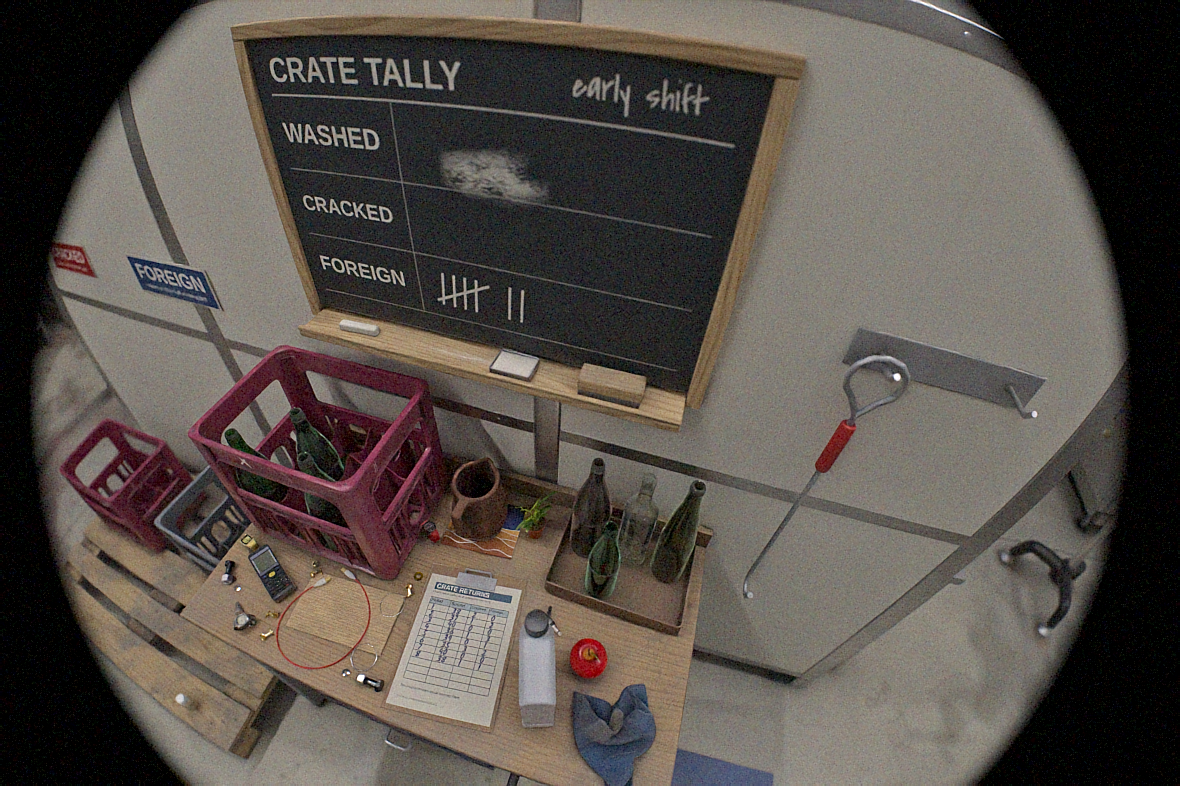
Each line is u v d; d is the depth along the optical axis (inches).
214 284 42.91
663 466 41.29
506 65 23.34
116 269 46.55
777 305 28.63
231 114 30.05
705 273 27.92
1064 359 24.69
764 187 23.57
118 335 56.23
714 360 31.43
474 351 36.87
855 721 61.52
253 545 41.69
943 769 55.75
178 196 36.62
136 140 33.61
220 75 28.16
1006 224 21.55
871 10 17.86
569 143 25.20
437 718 33.93
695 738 59.96
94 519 68.23
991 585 76.90
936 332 26.54
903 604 44.85
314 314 39.94
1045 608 73.09
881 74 19.44
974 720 60.41
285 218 33.78
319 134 28.75
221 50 26.87
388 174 29.43
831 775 56.54
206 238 39.04
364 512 34.13
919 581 42.00
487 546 44.50
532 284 31.94
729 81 21.11
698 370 32.32
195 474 83.54
